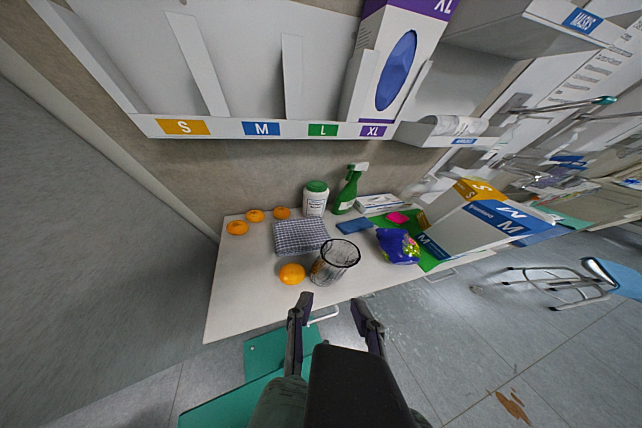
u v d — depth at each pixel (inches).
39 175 7.90
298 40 7.45
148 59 8.28
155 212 14.99
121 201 11.87
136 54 8.05
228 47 8.63
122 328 9.81
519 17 7.60
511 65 13.56
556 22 8.10
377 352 2.77
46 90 8.36
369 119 12.13
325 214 22.93
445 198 18.70
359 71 9.12
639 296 29.44
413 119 15.74
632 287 30.41
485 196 14.46
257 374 28.11
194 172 14.68
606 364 32.54
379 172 21.93
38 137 8.22
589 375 30.96
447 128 13.78
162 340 12.31
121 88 8.11
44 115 8.69
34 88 8.20
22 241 6.87
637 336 37.22
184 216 19.47
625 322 39.70
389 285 14.30
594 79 17.05
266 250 16.80
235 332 10.76
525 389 28.84
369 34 8.62
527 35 9.19
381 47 8.61
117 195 11.68
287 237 15.49
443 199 18.99
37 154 8.02
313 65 10.20
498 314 39.50
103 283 9.42
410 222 22.47
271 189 19.30
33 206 7.44
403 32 8.31
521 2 7.40
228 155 14.10
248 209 21.54
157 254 13.96
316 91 11.50
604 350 34.53
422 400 27.01
